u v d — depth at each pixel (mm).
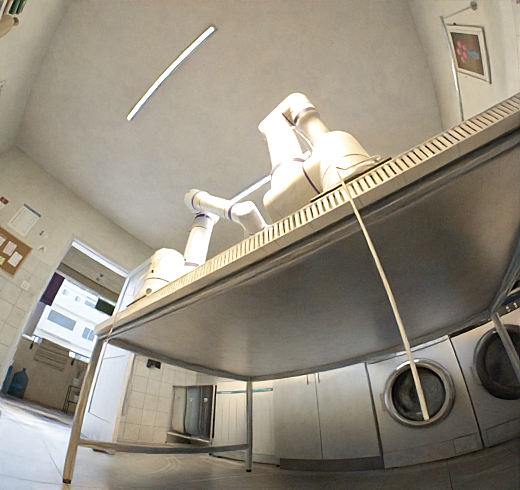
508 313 961
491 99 1057
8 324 1346
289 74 1739
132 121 1954
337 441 1154
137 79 1659
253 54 1604
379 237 470
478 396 843
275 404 1570
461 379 961
